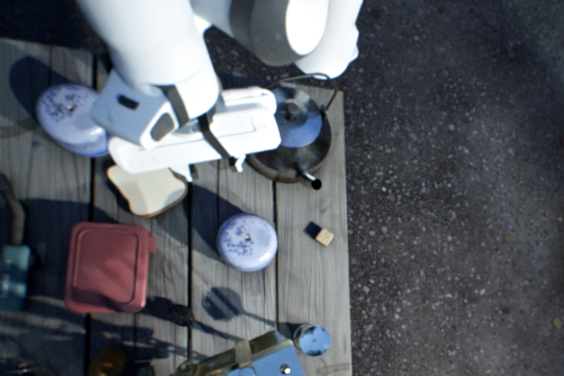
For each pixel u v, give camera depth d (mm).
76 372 694
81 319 703
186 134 456
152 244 707
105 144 706
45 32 1348
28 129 702
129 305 686
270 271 826
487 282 1886
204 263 782
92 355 704
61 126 652
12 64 702
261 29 342
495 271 1910
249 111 473
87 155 719
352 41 861
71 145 674
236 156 541
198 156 508
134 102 383
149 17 323
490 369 1849
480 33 2017
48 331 685
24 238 685
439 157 1862
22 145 696
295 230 852
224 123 475
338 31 780
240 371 522
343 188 899
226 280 794
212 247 790
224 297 790
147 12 319
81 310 661
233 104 471
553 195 2080
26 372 656
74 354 695
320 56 845
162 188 756
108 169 727
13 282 653
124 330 725
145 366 690
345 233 891
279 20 339
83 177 724
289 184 857
